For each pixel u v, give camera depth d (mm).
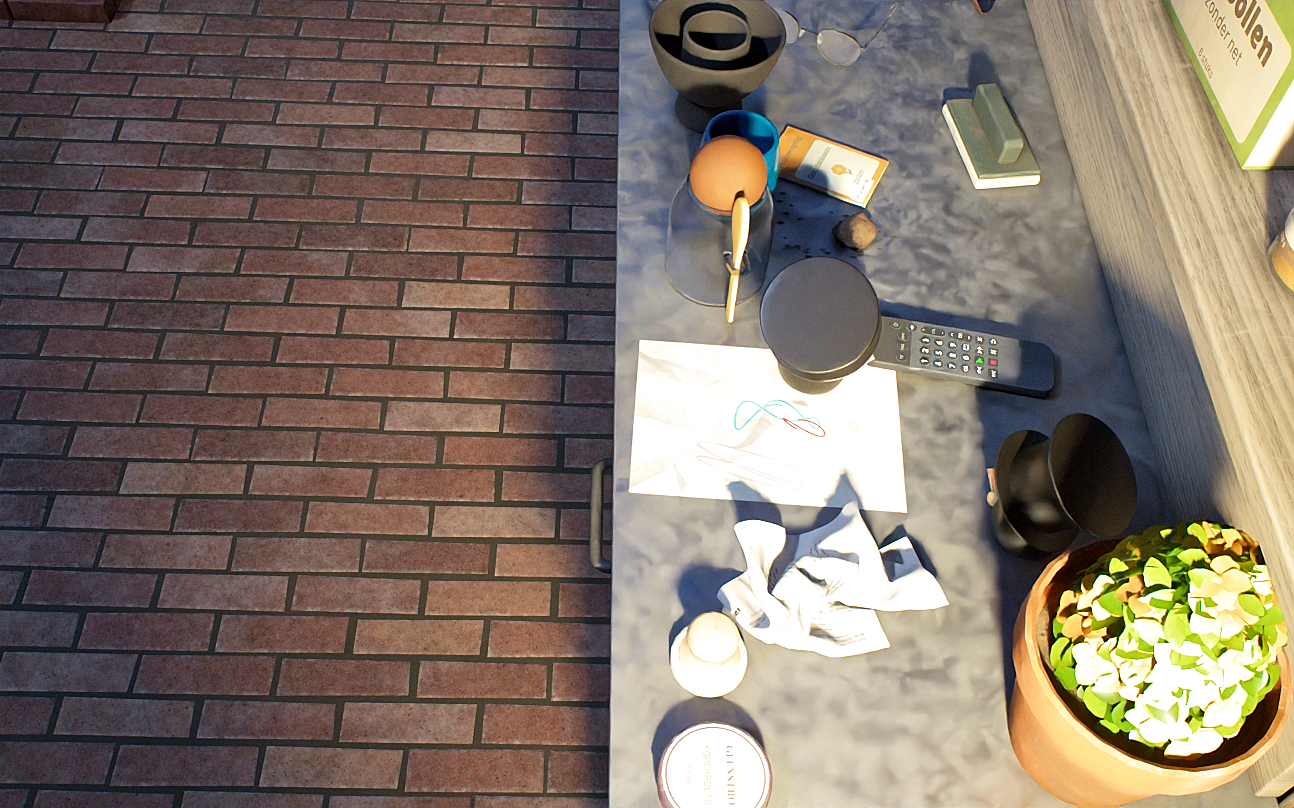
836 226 1264
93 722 1829
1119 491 990
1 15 2735
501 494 2086
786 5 1485
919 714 972
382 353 2247
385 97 2643
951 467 1108
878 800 931
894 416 1138
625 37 1437
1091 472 978
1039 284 1240
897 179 1319
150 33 2736
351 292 2327
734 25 1302
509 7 2841
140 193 2453
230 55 2704
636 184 1299
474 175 2519
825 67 1421
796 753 949
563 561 2016
